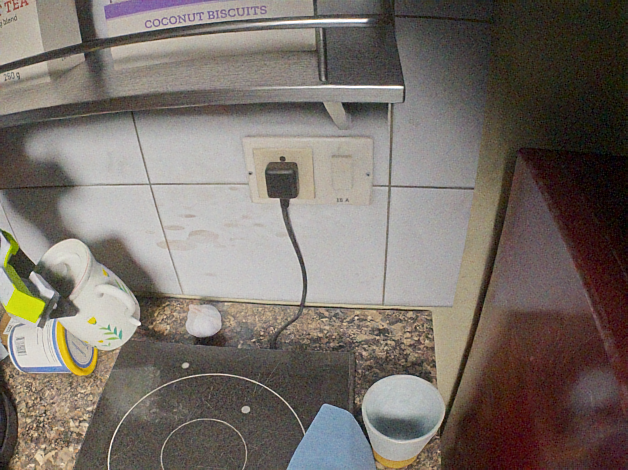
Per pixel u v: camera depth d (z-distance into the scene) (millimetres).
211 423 446
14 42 340
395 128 492
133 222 620
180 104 289
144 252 652
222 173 554
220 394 476
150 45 340
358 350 596
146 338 628
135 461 407
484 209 549
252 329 636
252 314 659
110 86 313
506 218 485
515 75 441
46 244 673
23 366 532
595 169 399
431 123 483
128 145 544
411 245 587
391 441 394
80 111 298
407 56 441
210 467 405
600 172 394
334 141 503
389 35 377
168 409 460
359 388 548
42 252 686
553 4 384
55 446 476
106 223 627
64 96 311
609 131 457
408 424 480
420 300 644
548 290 349
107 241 649
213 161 545
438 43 428
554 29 401
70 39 377
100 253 667
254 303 699
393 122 488
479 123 474
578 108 449
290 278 647
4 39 339
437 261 597
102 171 572
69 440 486
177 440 429
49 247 676
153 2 317
